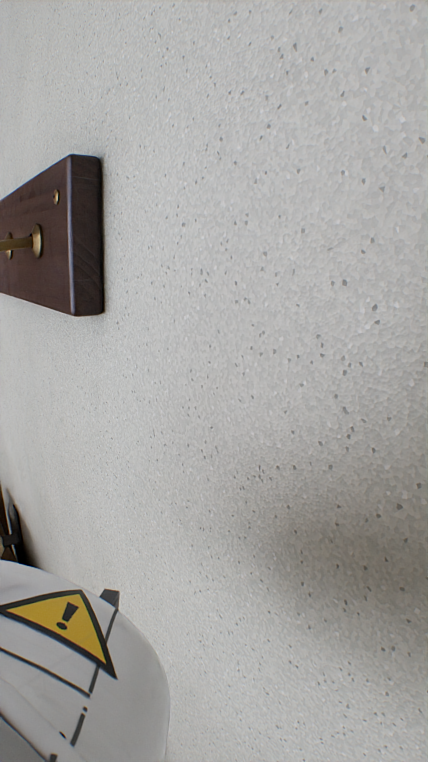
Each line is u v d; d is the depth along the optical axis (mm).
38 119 271
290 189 107
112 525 254
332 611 116
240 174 121
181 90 137
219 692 179
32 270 255
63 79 226
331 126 93
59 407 308
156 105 151
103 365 226
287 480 124
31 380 371
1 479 668
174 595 199
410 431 90
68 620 68
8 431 523
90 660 62
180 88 138
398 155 82
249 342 129
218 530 159
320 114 95
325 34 89
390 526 97
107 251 203
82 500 298
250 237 122
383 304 91
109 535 262
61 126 235
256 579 144
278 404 123
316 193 101
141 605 238
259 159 114
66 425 300
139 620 246
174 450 177
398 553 96
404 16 72
